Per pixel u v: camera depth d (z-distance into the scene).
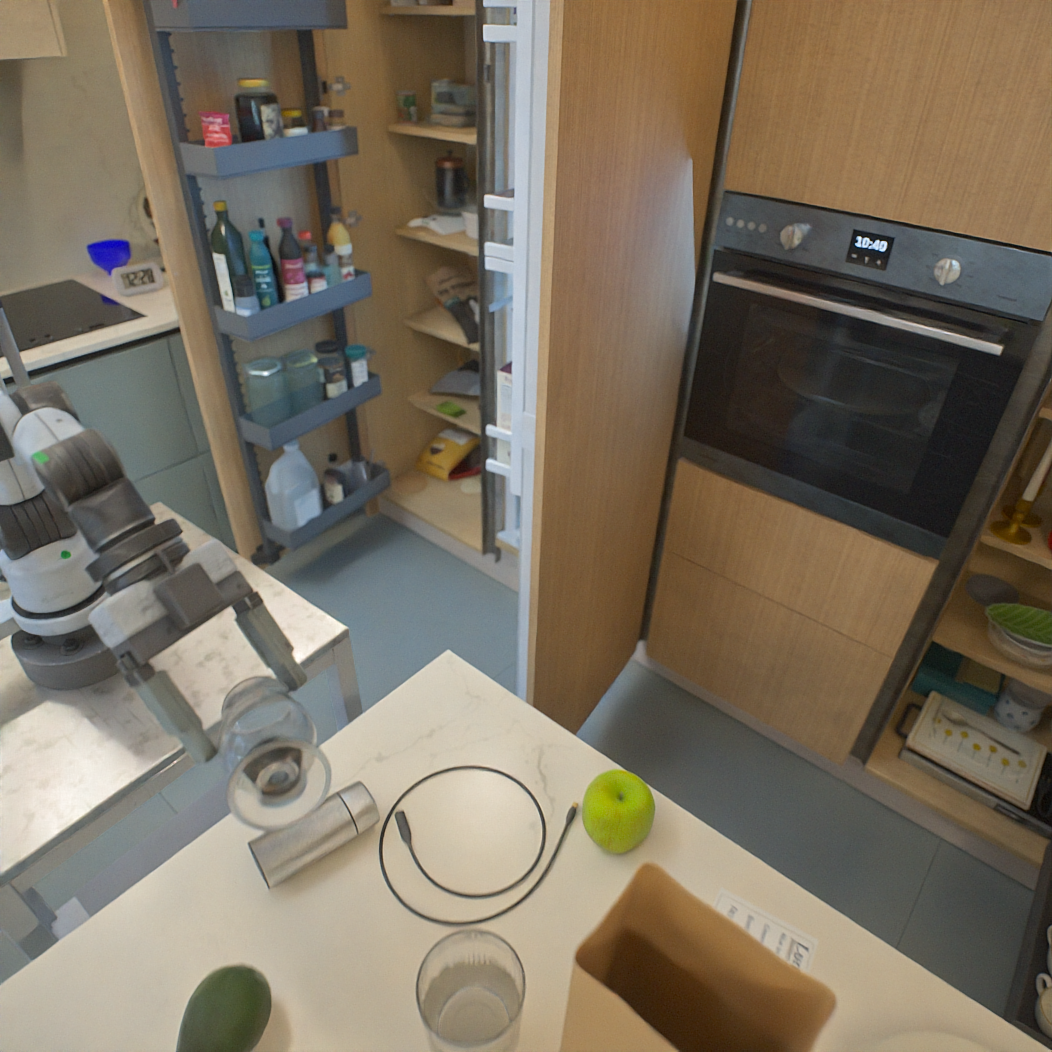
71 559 0.824
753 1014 0.474
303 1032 0.594
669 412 1.619
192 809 1.409
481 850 0.736
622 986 0.589
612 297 1.161
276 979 0.628
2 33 1.606
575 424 1.203
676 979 0.521
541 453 1.142
